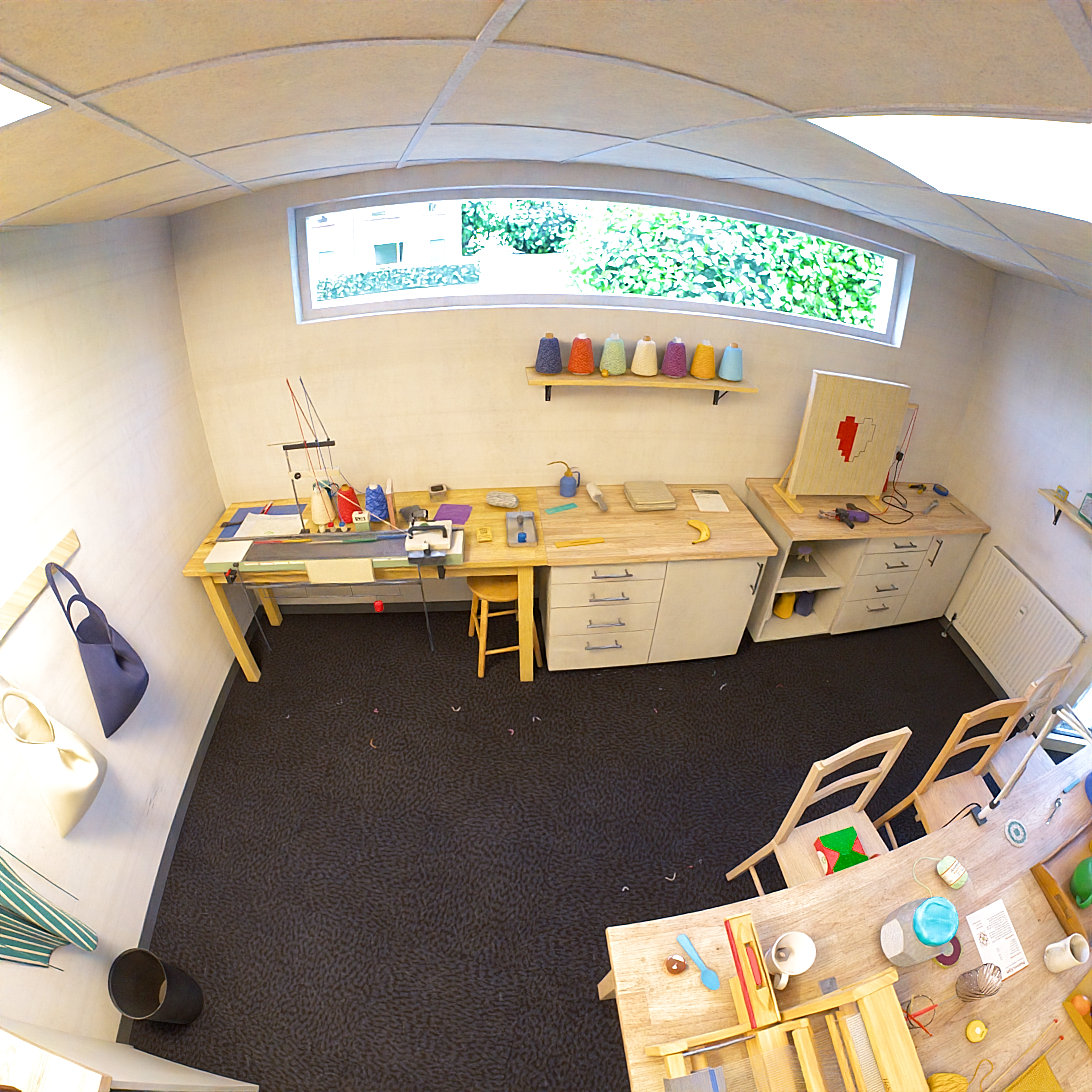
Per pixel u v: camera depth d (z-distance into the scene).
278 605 2.734
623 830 1.789
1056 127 0.292
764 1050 0.545
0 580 0.862
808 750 2.054
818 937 0.801
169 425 1.789
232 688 2.268
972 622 2.352
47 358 0.999
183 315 1.769
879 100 0.482
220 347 1.892
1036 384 1.799
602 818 1.837
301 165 1.243
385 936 1.377
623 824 1.812
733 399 2.301
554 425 2.311
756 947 0.729
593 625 2.195
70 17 0.170
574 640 2.290
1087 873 0.635
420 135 1.076
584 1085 0.958
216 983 1.081
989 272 1.881
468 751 2.097
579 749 2.121
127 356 1.430
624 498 2.397
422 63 0.563
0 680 0.820
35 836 0.805
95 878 0.993
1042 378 1.748
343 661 2.497
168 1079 0.529
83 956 0.795
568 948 1.385
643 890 1.570
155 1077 0.506
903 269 1.986
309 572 1.878
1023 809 0.936
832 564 2.533
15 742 0.832
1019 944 0.624
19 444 0.928
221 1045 0.894
